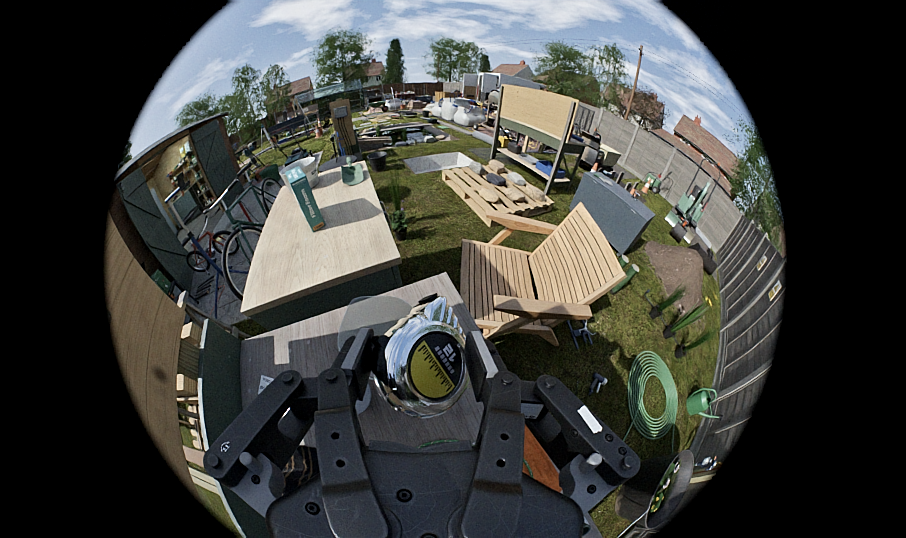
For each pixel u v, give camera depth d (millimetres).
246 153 3414
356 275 482
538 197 2088
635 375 946
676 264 1470
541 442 56
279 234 562
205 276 1395
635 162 4491
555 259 1079
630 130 4062
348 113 2221
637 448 565
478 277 1145
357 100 11798
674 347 1022
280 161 3892
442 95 9688
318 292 471
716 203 1912
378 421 263
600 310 1362
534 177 2916
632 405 801
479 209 2145
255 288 413
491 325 942
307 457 188
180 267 1070
